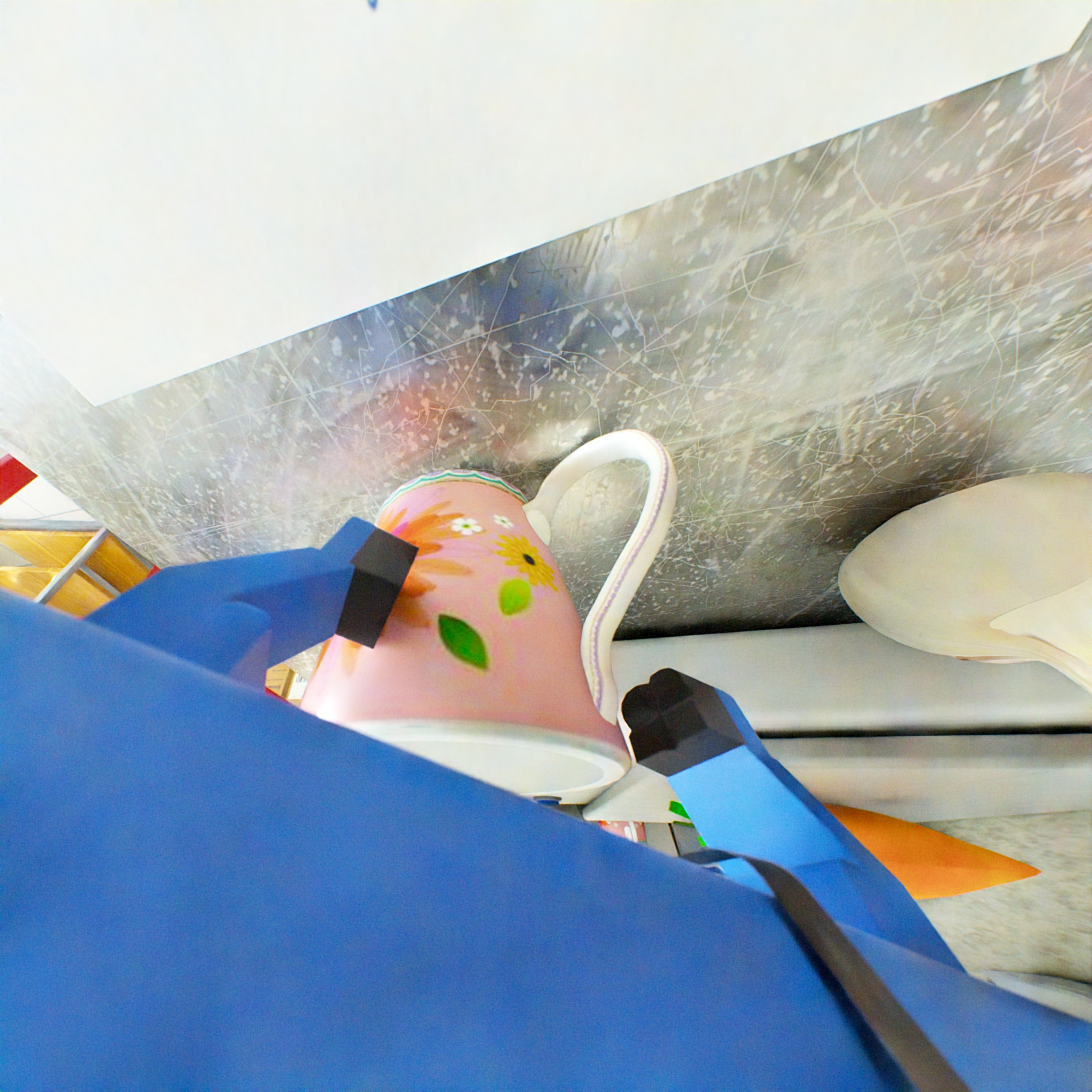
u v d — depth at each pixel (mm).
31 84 57
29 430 108
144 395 98
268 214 68
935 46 51
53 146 62
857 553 118
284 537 142
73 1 51
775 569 146
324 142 61
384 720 56
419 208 66
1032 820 303
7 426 108
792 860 56
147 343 87
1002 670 131
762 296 76
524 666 62
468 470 111
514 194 64
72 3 51
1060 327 78
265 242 71
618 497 120
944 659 138
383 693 60
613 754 63
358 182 64
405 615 70
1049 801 165
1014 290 73
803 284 74
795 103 56
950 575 97
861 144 59
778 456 105
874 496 115
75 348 88
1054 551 85
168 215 69
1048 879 297
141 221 69
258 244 71
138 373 92
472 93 56
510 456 109
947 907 371
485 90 56
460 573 76
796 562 142
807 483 112
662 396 93
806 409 94
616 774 76
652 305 78
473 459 110
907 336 80
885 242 68
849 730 137
